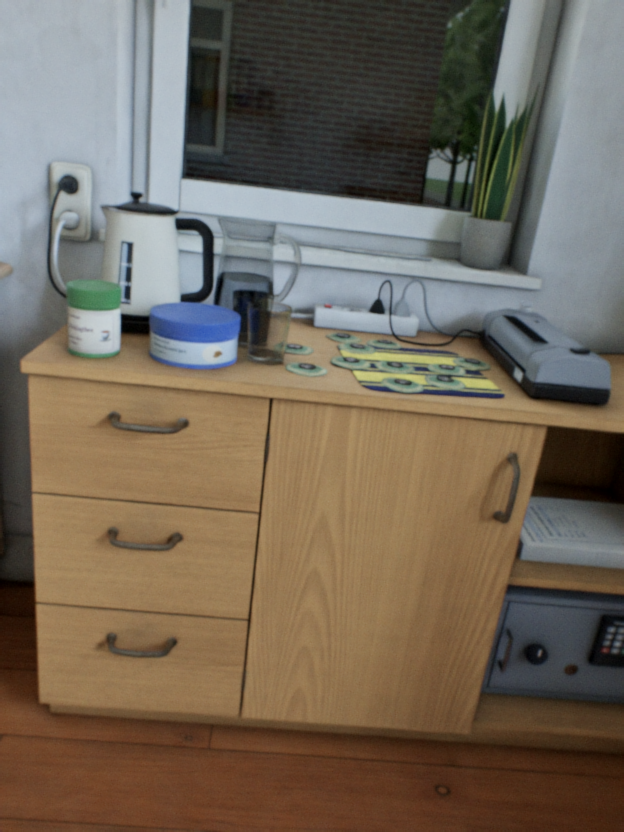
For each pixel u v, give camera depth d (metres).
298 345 1.311
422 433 1.147
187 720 1.423
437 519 1.206
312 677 1.326
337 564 1.235
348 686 1.335
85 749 1.335
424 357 1.348
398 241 1.659
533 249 1.524
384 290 1.550
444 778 1.367
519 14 1.474
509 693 1.474
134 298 1.270
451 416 1.137
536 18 1.478
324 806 1.278
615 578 1.323
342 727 1.437
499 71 1.518
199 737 1.392
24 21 1.347
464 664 1.321
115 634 1.281
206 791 1.280
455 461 1.166
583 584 1.299
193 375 1.101
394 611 1.274
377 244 1.661
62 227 1.468
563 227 1.508
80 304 1.093
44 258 1.511
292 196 1.599
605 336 1.598
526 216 1.586
